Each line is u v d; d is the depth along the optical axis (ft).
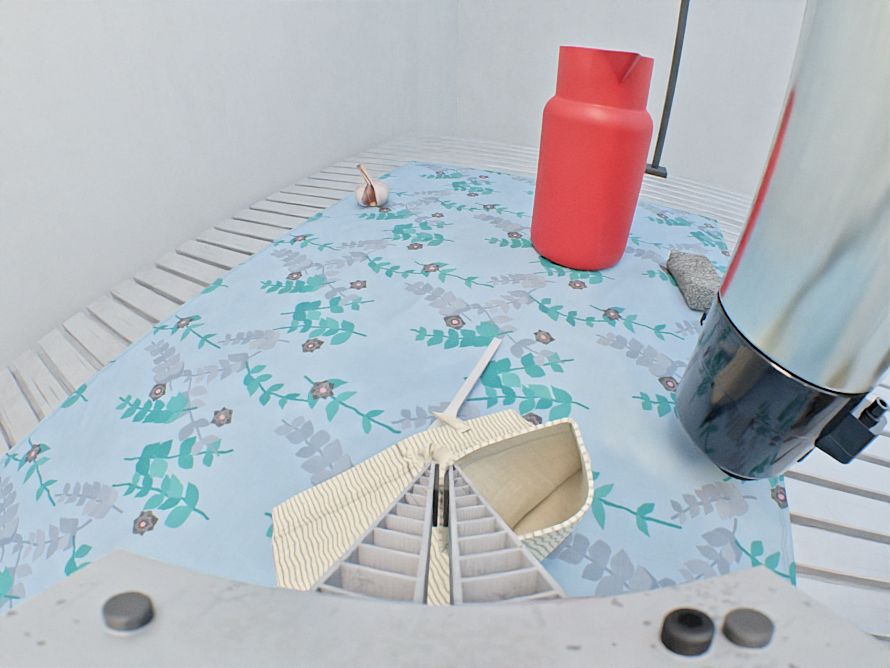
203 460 0.804
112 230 1.514
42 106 1.019
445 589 0.597
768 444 0.534
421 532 0.320
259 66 1.968
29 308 1.207
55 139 1.123
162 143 1.615
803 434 0.485
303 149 2.565
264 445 0.851
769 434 0.524
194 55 1.573
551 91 3.937
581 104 1.105
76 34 1.017
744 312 0.520
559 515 0.688
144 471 0.761
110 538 0.617
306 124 2.504
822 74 0.308
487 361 1.041
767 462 0.557
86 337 1.152
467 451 0.519
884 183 0.276
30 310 1.213
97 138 1.298
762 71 2.753
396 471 0.770
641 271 1.445
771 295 0.462
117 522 0.649
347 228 1.754
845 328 0.372
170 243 1.851
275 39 1.983
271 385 1.002
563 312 1.249
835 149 0.320
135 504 0.691
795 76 0.366
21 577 0.492
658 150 2.490
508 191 2.124
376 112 3.172
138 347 1.111
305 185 2.307
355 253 1.564
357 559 0.266
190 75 1.604
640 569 0.614
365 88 2.927
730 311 0.557
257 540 0.667
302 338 1.154
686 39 2.955
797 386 0.455
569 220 1.327
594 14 3.220
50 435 0.801
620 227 1.322
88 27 1.048
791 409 0.475
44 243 1.213
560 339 1.146
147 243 1.718
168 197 1.755
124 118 1.382
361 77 2.832
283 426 0.897
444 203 1.973
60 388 0.947
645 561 0.625
